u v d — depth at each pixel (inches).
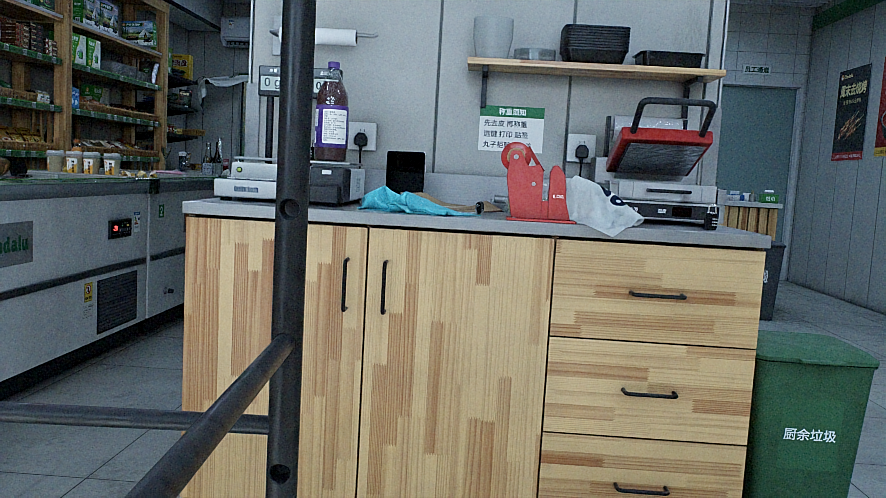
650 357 71.79
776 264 219.18
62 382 124.03
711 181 93.35
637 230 70.14
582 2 92.27
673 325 71.40
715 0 91.51
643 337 71.64
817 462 81.89
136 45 309.95
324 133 83.81
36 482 86.25
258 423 27.42
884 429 123.92
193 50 408.66
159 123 336.58
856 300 264.41
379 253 72.08
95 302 135.95
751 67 316.07
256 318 73.24
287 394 27.10
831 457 81.73
